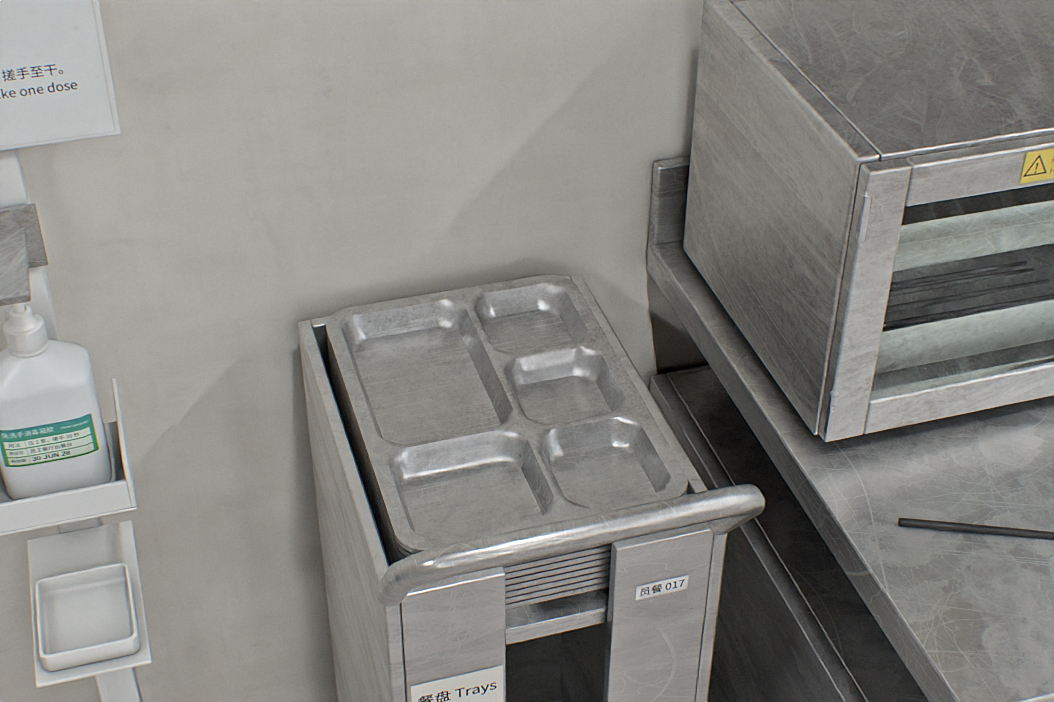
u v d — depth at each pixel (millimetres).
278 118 1473
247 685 1926
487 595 1299
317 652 1929
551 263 1676
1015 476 1378
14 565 1700
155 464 1676
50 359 1265
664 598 1371
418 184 1565
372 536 1324
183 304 1565
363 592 1411
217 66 1423
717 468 1669
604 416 1424
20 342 1245
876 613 1286
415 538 1292
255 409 1672
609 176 1631
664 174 1626
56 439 1291
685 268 1644
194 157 1471
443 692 1356
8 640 1762
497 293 1588
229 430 1679
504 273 1665
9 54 1173
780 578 1536
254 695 1941
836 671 1439
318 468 1635
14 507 1284
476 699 1375
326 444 1505
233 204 1514
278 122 1476
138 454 1661
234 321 1596
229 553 1786
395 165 1543
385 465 1366
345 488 1405
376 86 1484
